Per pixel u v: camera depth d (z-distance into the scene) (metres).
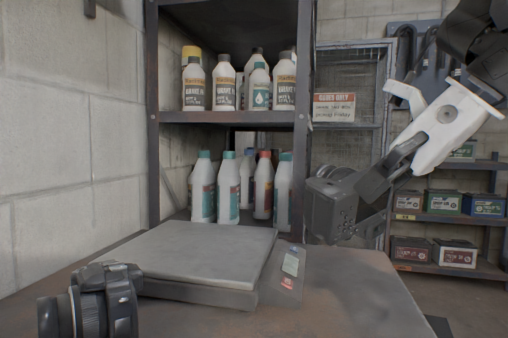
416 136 0.363
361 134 2.995
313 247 0.796
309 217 0.457
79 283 0.382
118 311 0.381
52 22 0.610
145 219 0.980
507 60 0.327
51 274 0.615
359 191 0.420
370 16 2.877
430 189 2.634
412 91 0.397
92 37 0.719
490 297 2.374
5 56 0.524
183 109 0.963
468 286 2.551
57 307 0.368
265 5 0.950
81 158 0.700
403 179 0.466
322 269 0.660
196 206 0.978
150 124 0.934
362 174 0.461
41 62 0.590
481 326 1.994
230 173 0.951
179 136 1.197
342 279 0.614
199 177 0.964
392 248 2.679
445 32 0.387
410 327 0.458
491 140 2.750
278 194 0.914
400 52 2.796
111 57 0.787
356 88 2.945
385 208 0.482
